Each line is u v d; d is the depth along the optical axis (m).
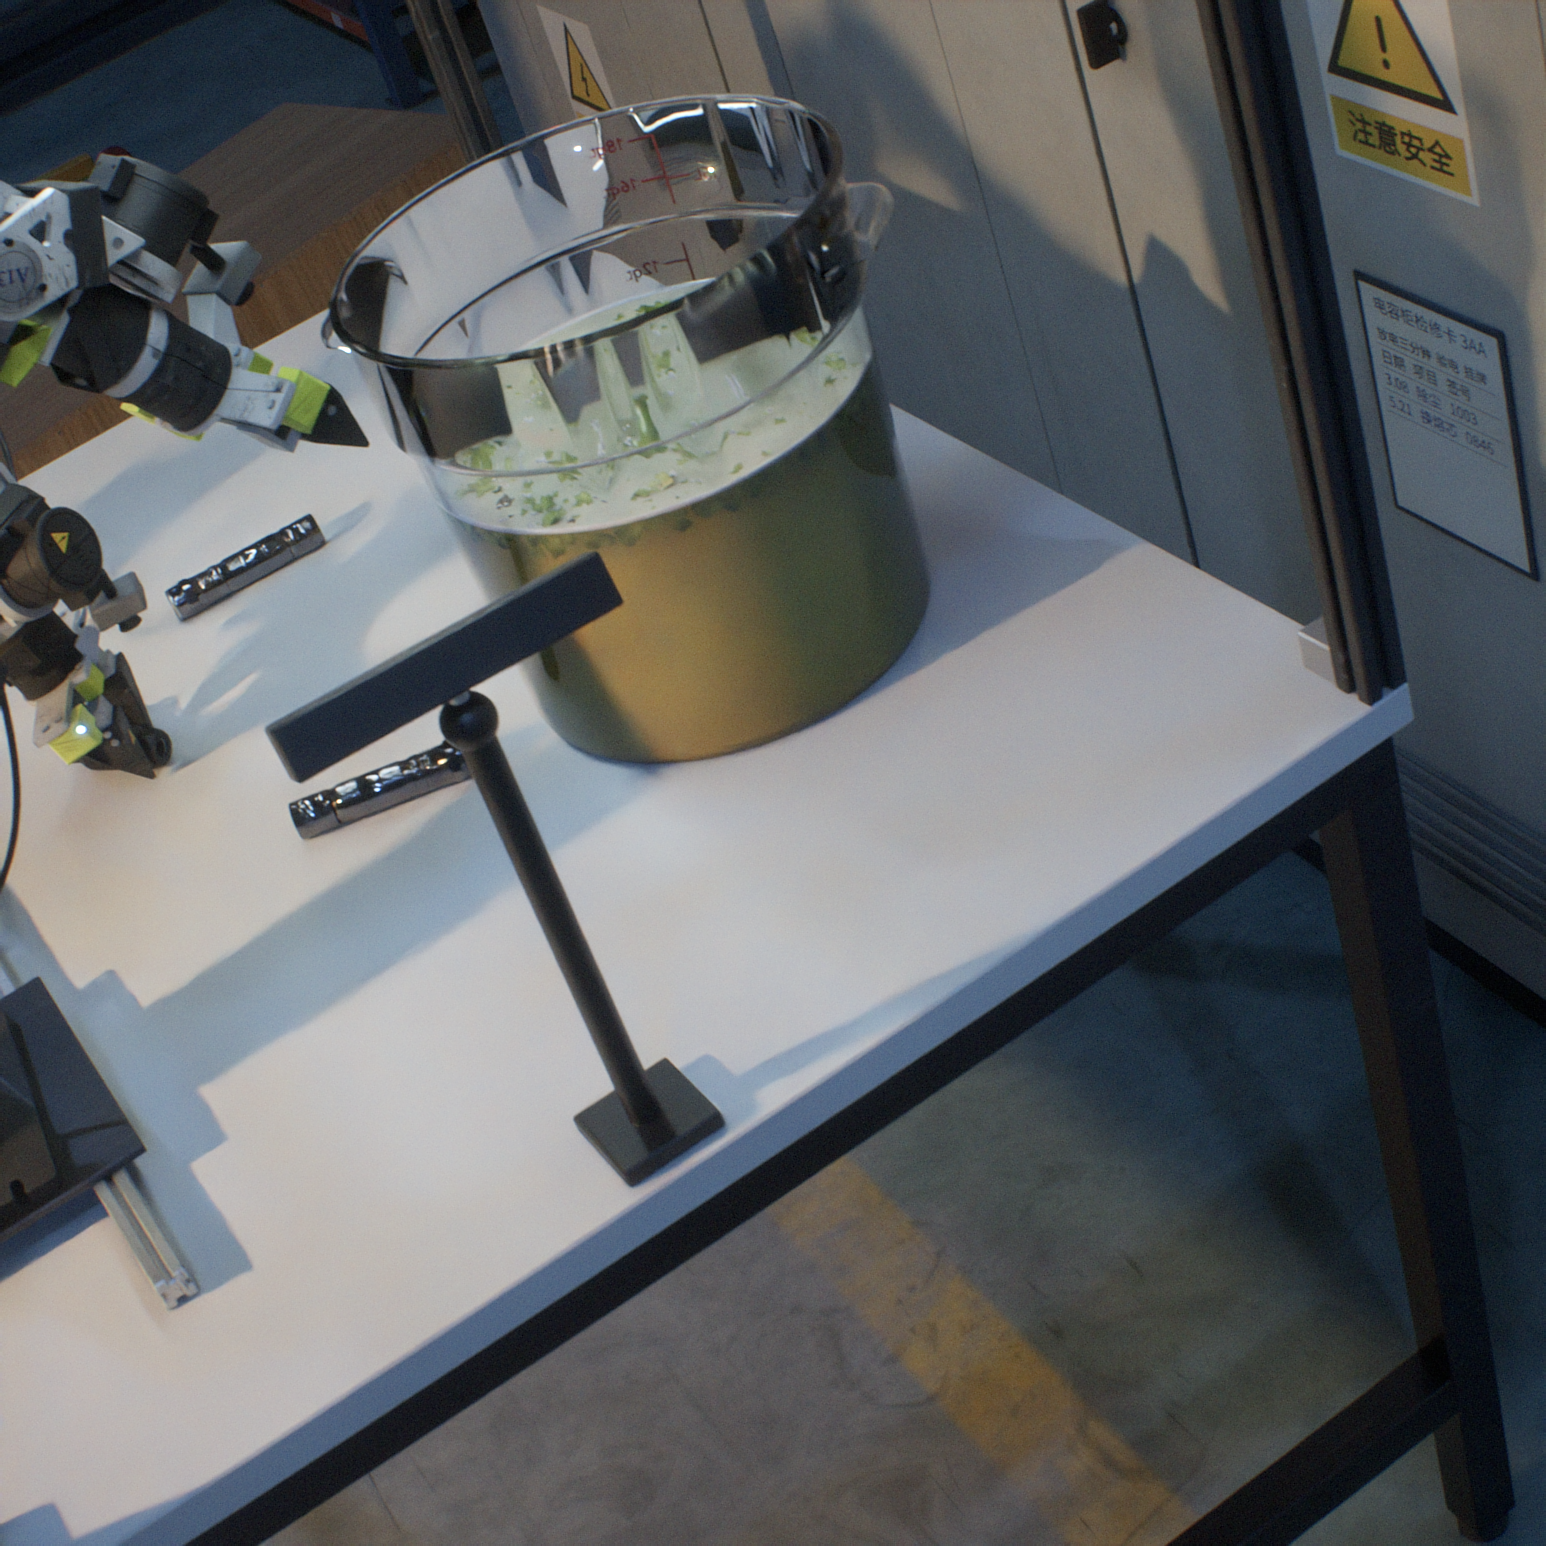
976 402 2.605
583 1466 2.268
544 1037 1.440
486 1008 1.474
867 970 1.407
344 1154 1.410
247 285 1.464
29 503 1.635
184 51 5.766
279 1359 1.302
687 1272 2.417
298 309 3.372
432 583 1.863
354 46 5.425
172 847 1.694
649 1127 1.342
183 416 1.436
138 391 1.408
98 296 1.370
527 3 3.136
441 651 1.164
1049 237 2.276
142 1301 1.363
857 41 2.399
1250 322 2.052
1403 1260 1.781
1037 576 1.652
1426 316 1.825
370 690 1.156
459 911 1.551
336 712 1.152
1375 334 1.896
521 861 1.237
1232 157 1.276
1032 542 1.684
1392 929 1.564
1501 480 1.851
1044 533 1.688
